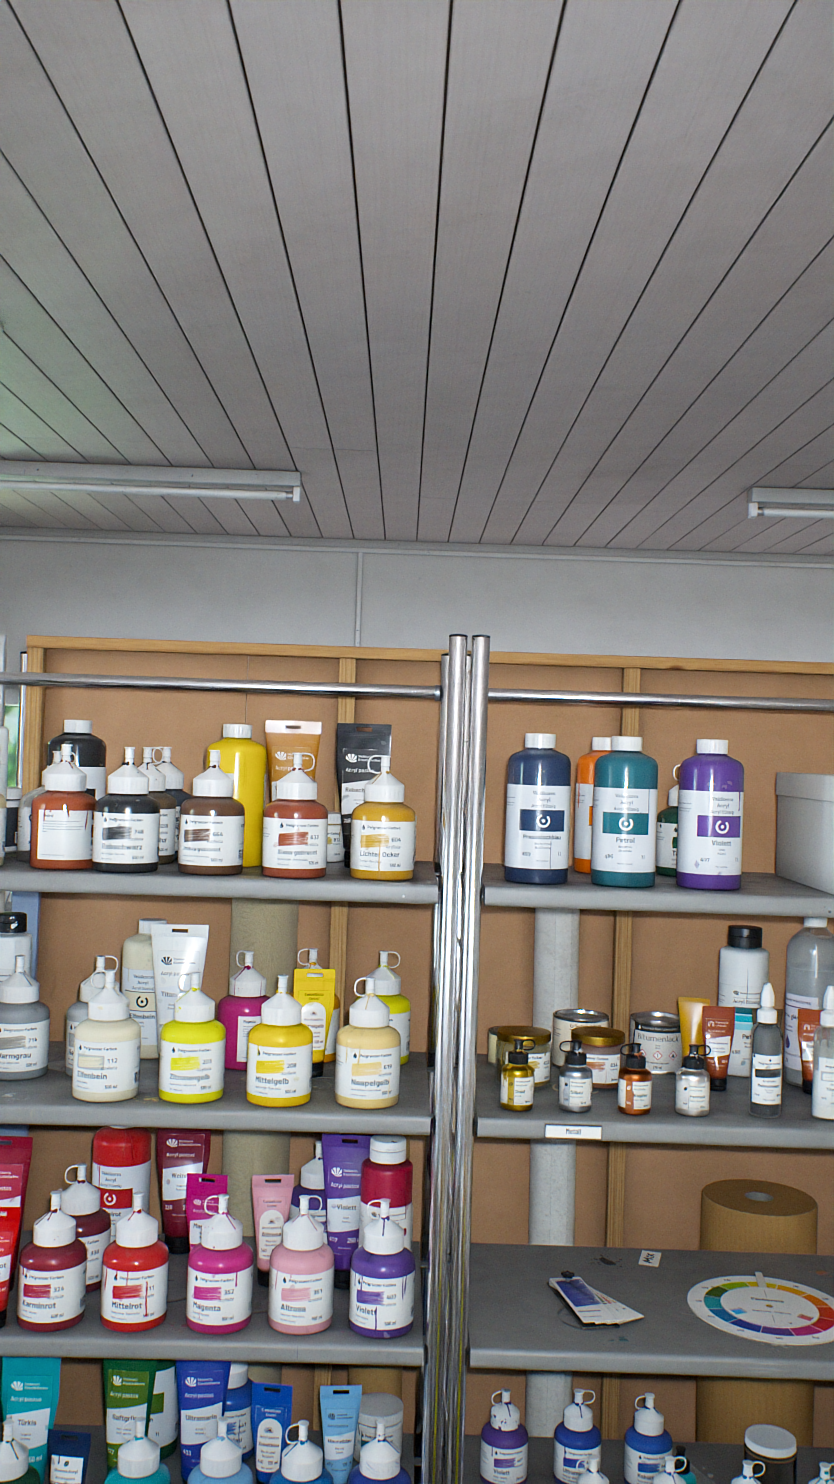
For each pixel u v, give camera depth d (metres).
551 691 2.157
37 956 2.431
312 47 1.482
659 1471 1.997
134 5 1.413
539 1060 1.938
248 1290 1.821
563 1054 2.069
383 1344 1.784
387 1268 1.799
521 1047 1.834
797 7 1.377
